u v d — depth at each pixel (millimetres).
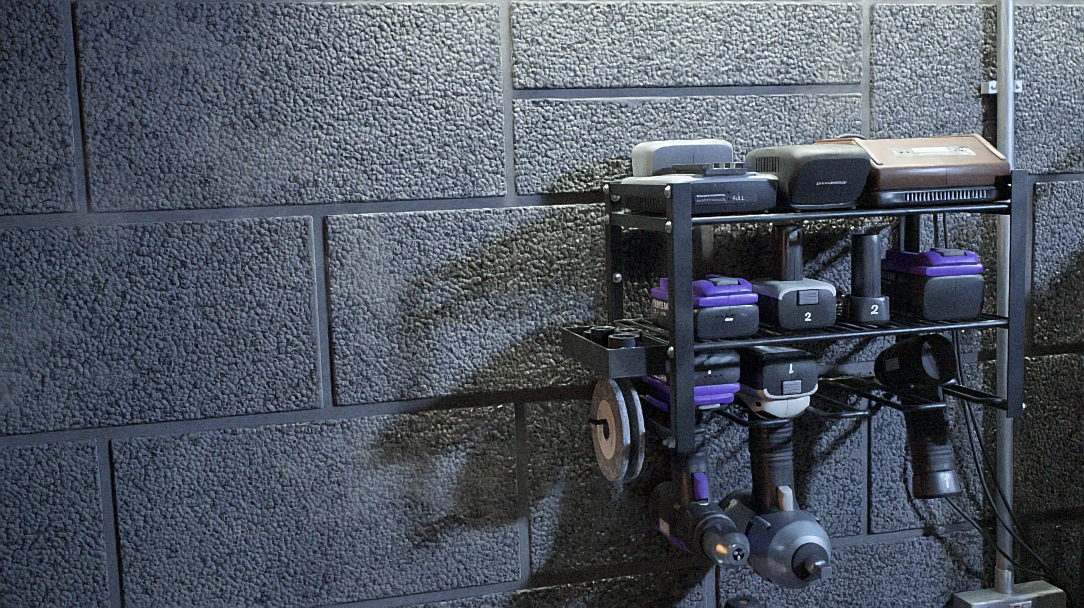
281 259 1248
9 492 1202
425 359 1303
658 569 1415
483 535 1346
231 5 1206
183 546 1256
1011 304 1247
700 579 1427
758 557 1264
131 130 1193
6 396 1190
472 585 1350
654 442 1391
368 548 1311
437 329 1303
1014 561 1503
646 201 1227
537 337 1335
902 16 1413
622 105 1333
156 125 1199
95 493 1225
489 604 1357
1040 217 1499
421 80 1267
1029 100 1474
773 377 1245
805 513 1284
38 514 1212
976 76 1450
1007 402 1261
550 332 1339
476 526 1342
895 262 1311
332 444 1287
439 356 1307
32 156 1171
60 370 1201
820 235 1419
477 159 1294
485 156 1296
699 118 1360
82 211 1193
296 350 1264
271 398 1262
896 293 1306
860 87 1414
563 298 1338
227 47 1209
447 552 1337
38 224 1184
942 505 1509
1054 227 1507
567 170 1324
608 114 1330
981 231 1479
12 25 1152
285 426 1271
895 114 1426
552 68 1304
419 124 1272
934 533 1516
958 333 1451
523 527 1362
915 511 1499
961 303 1259
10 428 1195
